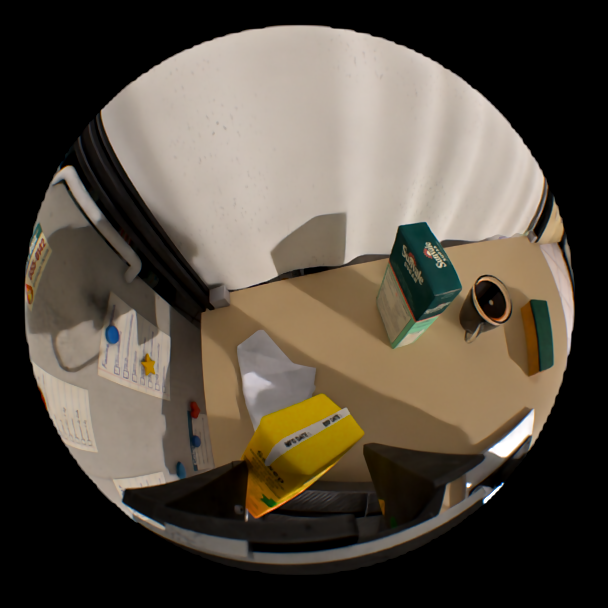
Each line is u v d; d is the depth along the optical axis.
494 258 0.404
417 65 0.117
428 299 0.213
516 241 0.418
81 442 0.148
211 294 0.403
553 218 0.828
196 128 0.176
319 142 0.224
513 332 0.325
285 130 0.208
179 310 1.379
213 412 0.336
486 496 0.158
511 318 0.338
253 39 0.094
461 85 0.117
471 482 0.206
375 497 0.241
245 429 0.320
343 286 0.413
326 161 0.247
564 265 1.144
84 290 0.255
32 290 0.122
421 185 0.299
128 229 0.221
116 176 0.165
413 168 0.265
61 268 0.200
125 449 0.242
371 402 0.320
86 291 0.259
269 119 0.194
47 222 0.150
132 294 0.395
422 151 0.240
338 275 0.424
